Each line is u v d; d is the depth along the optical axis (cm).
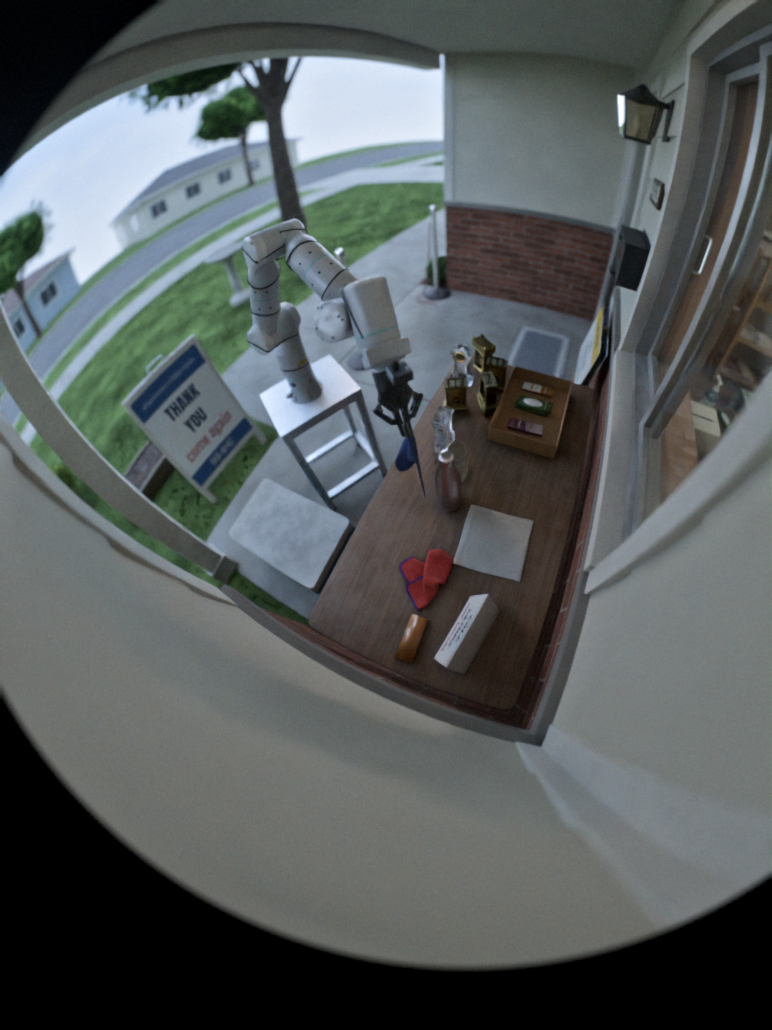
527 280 294.7
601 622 51.7
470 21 76.3
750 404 24.8
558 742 38.6
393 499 103.1
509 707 65.8
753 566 19.7
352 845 6.9
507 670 72.2
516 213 245.2
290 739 16.9
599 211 220.3
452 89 168.7
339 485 173.3
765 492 21.4
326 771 14.5
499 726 47.4
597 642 49.1
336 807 10.3
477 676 71.3
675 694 22.0
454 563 90.4
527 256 275.7
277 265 82.7
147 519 93.8
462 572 89.3
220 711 14.5
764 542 19.4
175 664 16.1
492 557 92.0
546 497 104.2
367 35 82.7
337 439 192.5
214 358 269.9
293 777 11.7
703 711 16.1
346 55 89.6
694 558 31.1
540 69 138.3
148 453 181.3
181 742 7.9
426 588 84.3
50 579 8.4
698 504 31.2
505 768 28.7
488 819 13.8
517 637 77.8
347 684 48.5
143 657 13.0
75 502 22.9
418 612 81.9
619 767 20.5
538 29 80.9
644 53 78.5
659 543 39.2
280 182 426.8
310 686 35.2
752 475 24.1
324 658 54.1
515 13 62.8
